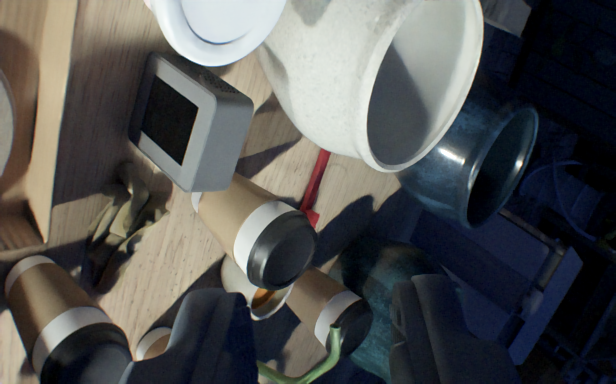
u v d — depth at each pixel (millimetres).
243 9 328
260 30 342
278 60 421
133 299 515
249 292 541
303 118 429
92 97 394
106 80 396
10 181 371
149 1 313
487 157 719
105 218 433
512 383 73
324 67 394
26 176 378
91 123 403
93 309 378
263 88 511
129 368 84
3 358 435
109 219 434
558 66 2847
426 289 98
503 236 1825
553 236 4741
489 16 594
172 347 89
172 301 555
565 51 2816
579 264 2090
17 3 320
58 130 341
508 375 75
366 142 405
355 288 697
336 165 648
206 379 81
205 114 371
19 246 359
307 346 803
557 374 3251
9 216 381
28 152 372
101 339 355
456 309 93
